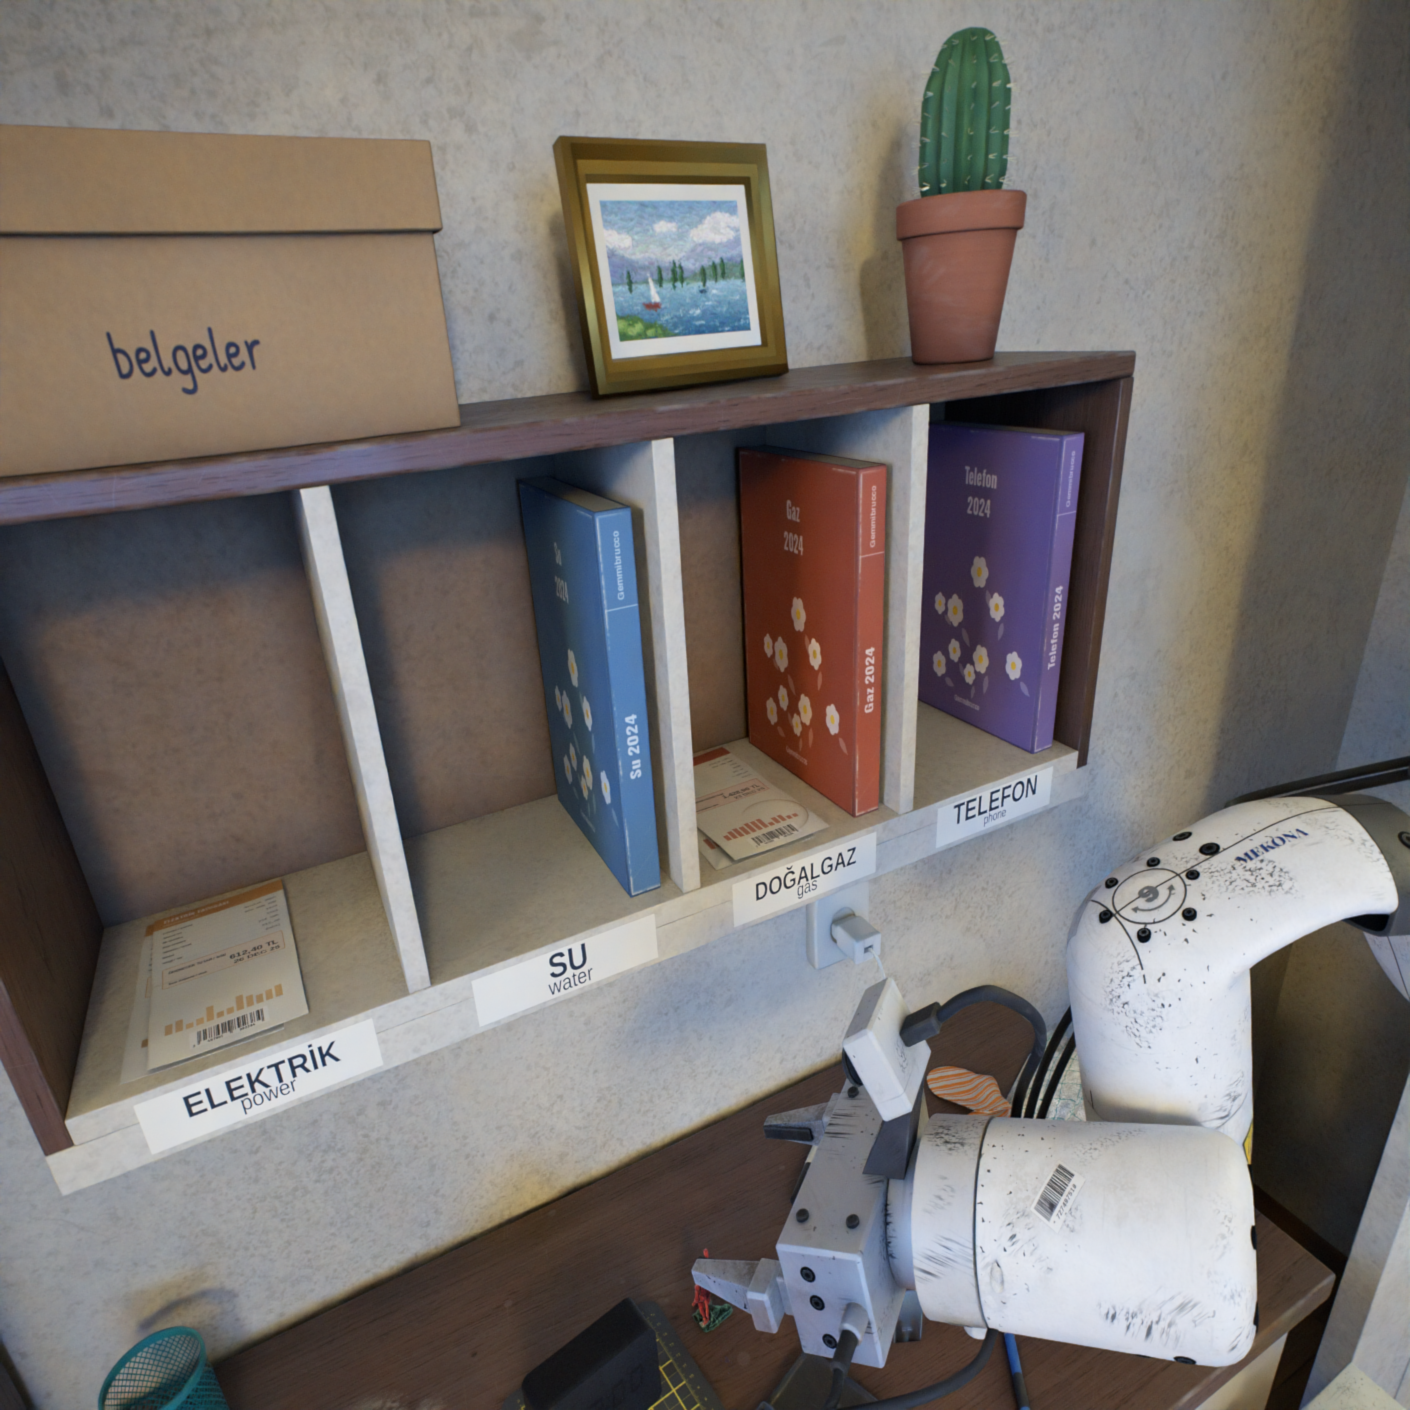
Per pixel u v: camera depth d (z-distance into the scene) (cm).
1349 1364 91.3
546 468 77.1
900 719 76.3
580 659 69.3
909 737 77.0
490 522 76.3
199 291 45.8
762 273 70.4
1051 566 80.9
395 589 74.4
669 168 64.9
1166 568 120.7
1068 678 87.4
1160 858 38.2
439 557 75.3
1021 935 131.9
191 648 68.8
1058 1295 35.0
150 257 44.5
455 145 66.7
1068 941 39.4
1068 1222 34.7
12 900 54.4
